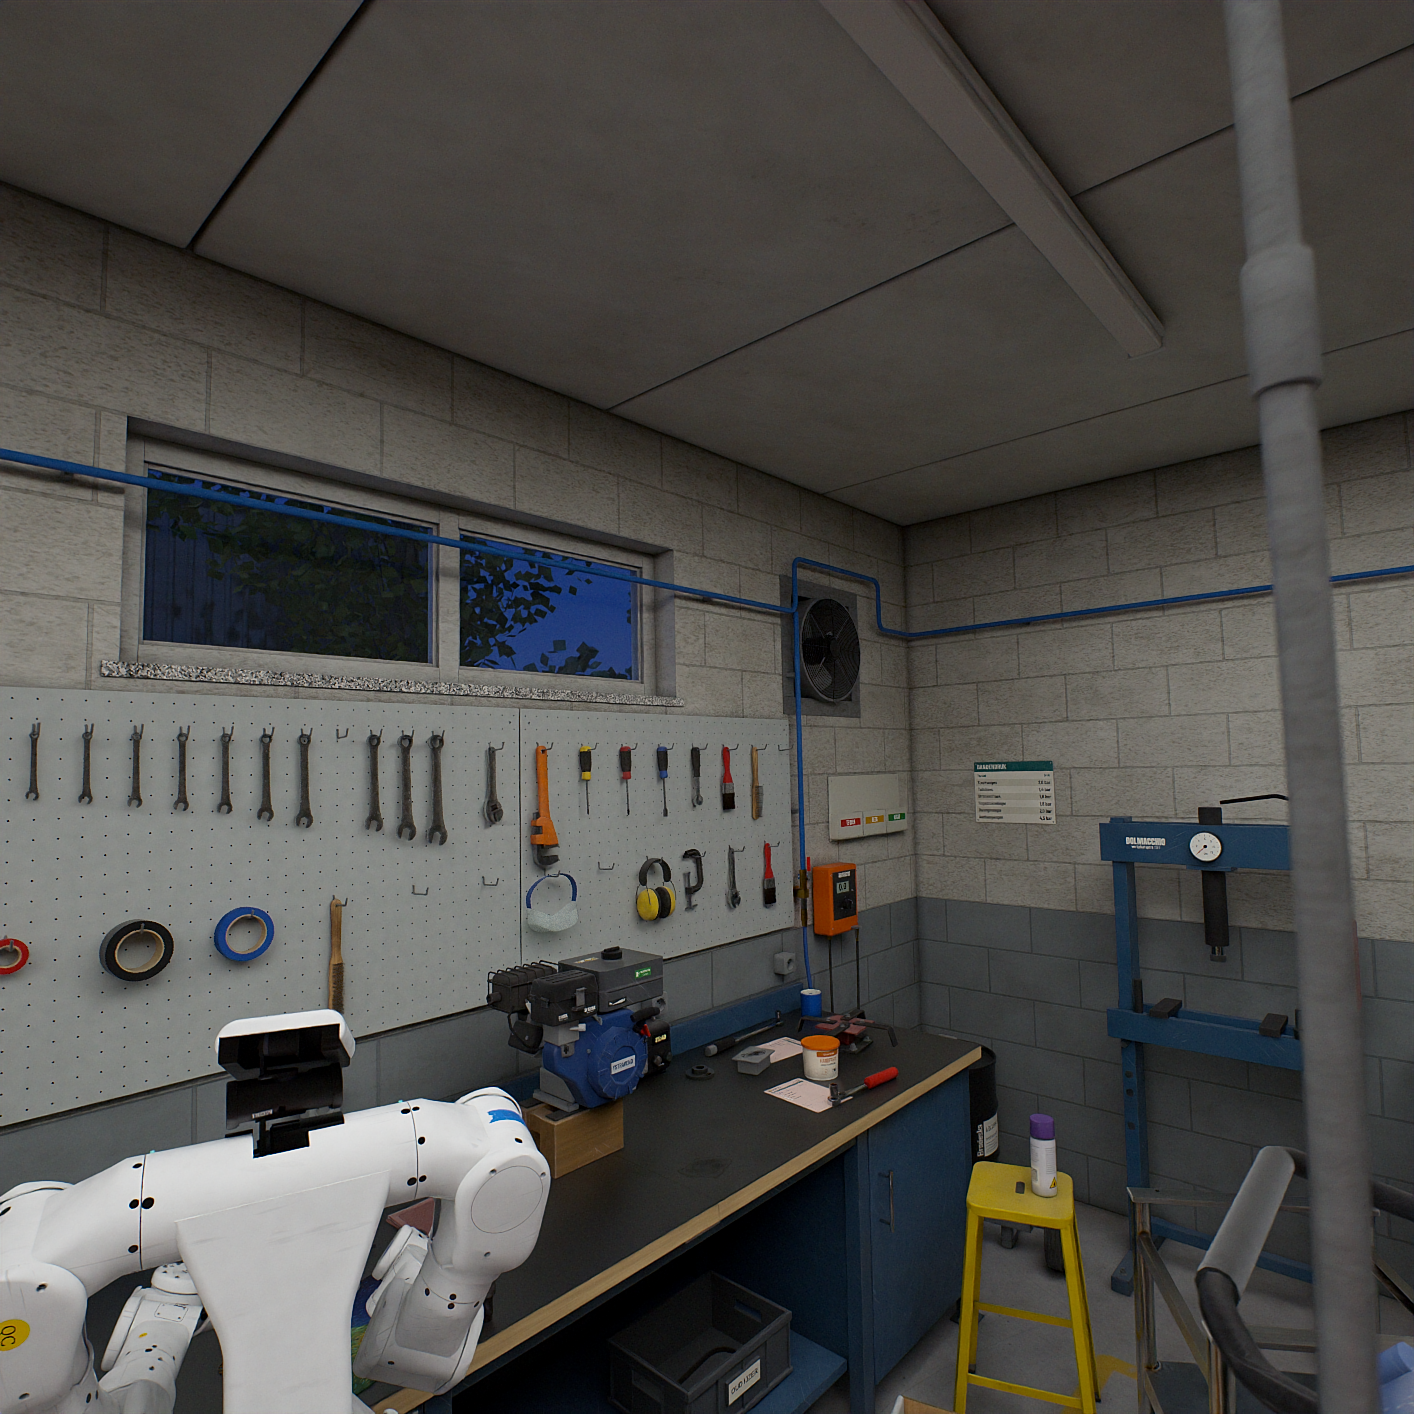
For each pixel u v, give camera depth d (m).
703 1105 2.322
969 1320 2.194
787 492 3.424
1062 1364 2.504
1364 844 2.854
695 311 2.119
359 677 2.047
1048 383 2.566
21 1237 0.745
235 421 1.875
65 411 1.640
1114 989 3.382
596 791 2.556
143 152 1.518
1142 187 1.680
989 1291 2.869
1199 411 2.793
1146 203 1.730
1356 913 2.861
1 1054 1.490
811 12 1.271
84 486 1.656
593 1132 2.004
